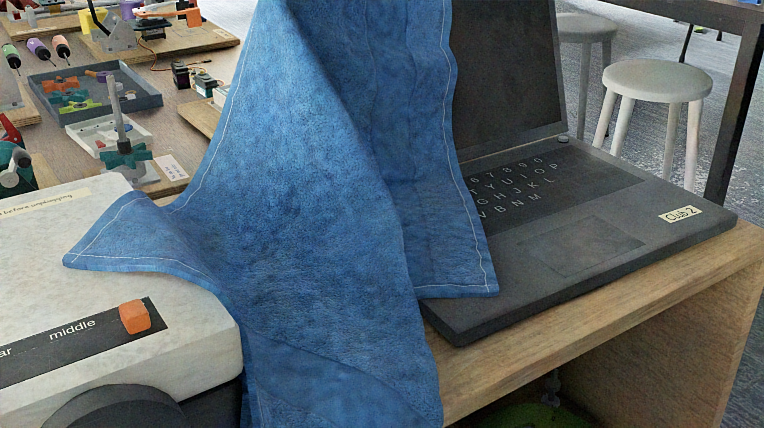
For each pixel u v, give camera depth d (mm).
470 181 688
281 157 591
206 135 971
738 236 628
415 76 656
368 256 541
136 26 1308
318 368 446
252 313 492
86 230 458
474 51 708
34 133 997
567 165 716
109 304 389
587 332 517
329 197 574
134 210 466
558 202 650
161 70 1227
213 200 590
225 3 4751
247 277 531
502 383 478
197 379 374
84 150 946
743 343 686
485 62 717
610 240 592
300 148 582
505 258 571
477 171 707
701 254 604
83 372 343
